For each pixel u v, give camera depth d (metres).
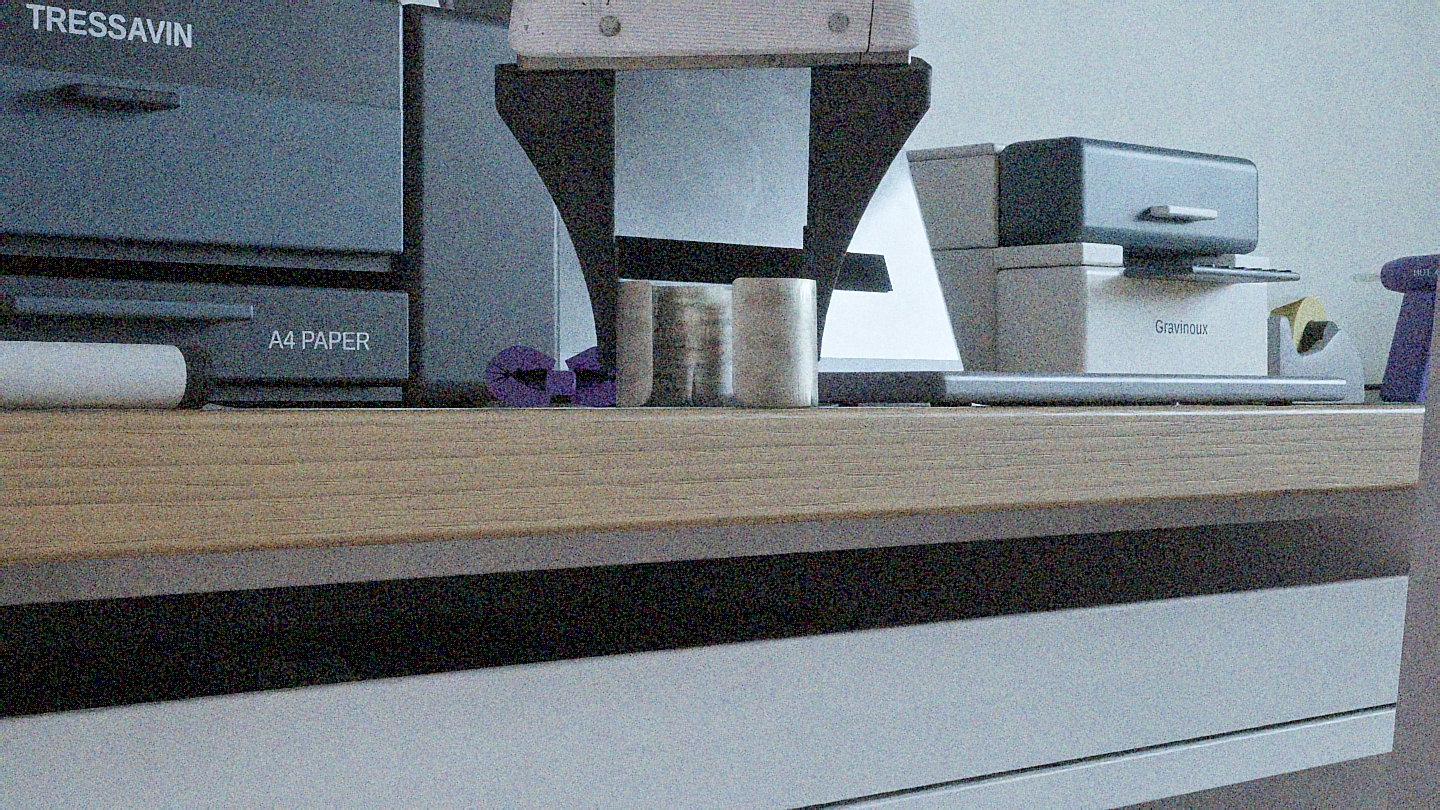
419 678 0.658
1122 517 0.936
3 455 0.502
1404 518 1.057
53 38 0.777
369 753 0.645
